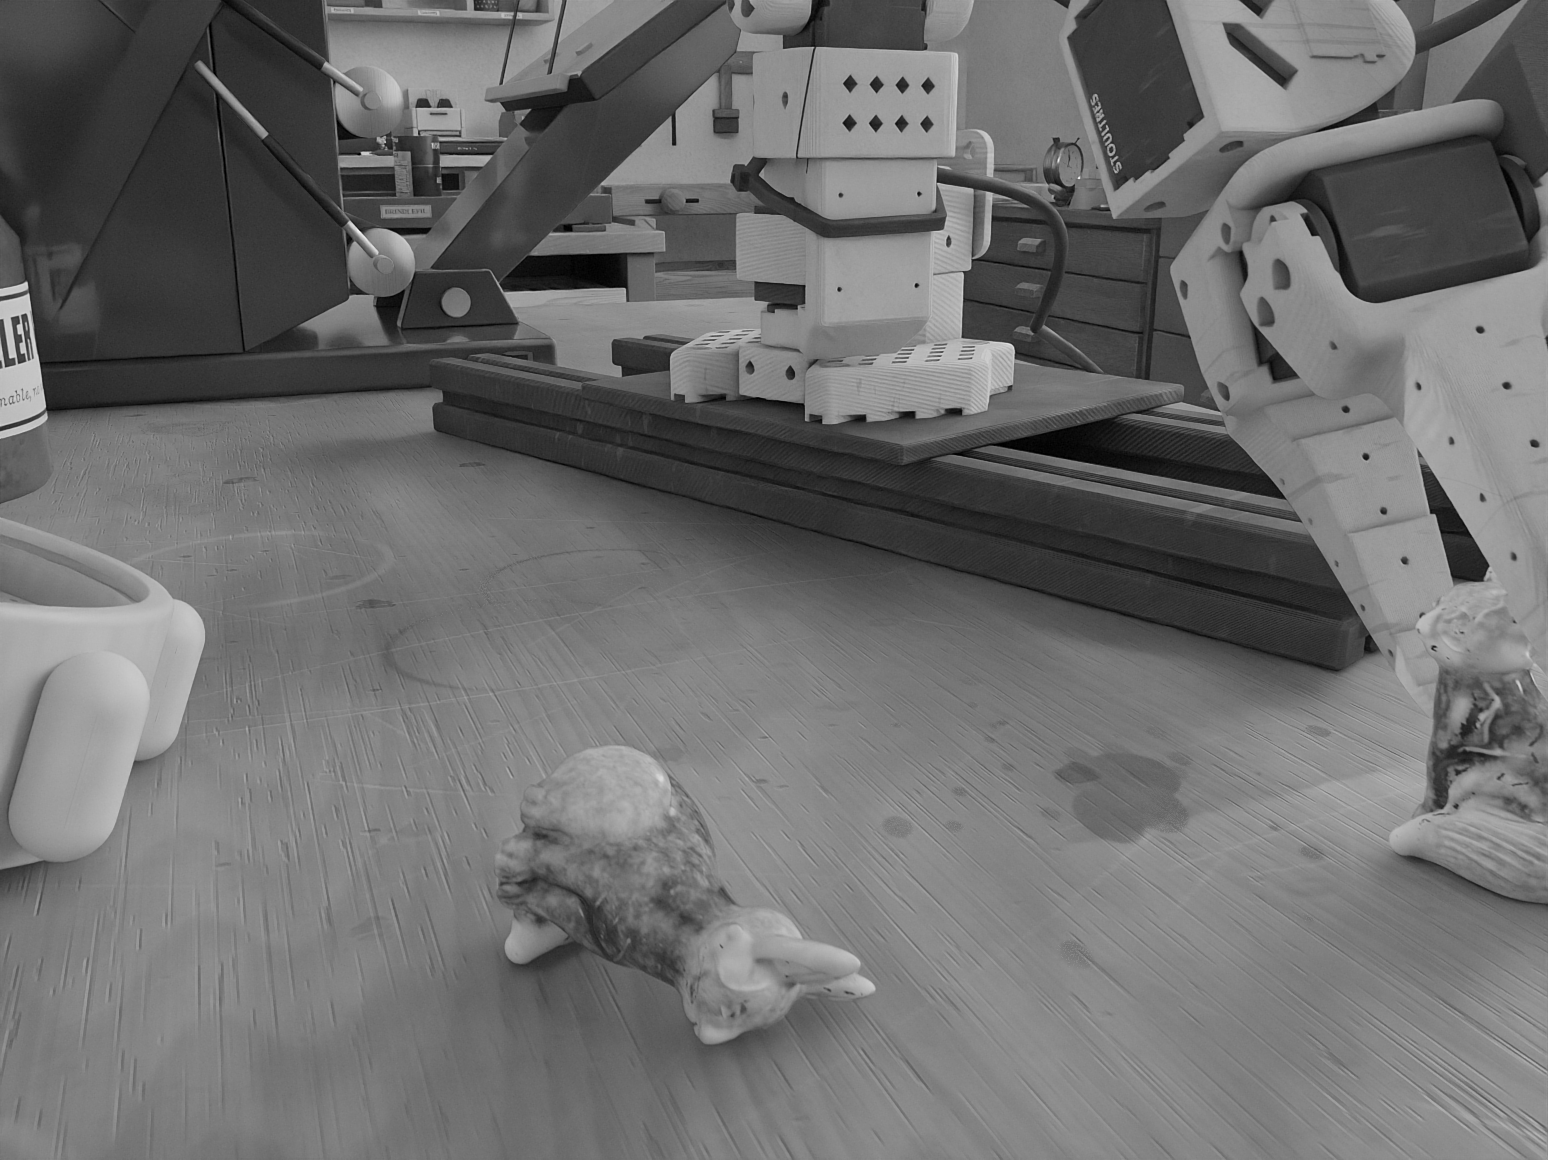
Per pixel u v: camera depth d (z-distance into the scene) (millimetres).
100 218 587
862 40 376
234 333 648
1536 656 325
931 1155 163
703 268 4635
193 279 635
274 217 641
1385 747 276
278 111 629
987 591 373
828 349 401
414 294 737
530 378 526
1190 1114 170
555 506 461
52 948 205
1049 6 4353
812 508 426
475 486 489
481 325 755
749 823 244
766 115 383
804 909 217
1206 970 200
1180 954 204
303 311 657
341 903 218
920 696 301
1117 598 352
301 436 574
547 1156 163
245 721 288
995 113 4716
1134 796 255
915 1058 181
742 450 444
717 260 4648
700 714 292
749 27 371
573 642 334
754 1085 176
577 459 511
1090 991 196
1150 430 443
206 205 629
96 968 200
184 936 209
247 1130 167
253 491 482
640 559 402
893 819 246
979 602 364
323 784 259
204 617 352
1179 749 275
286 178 638
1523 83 220
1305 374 229
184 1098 173
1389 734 282
